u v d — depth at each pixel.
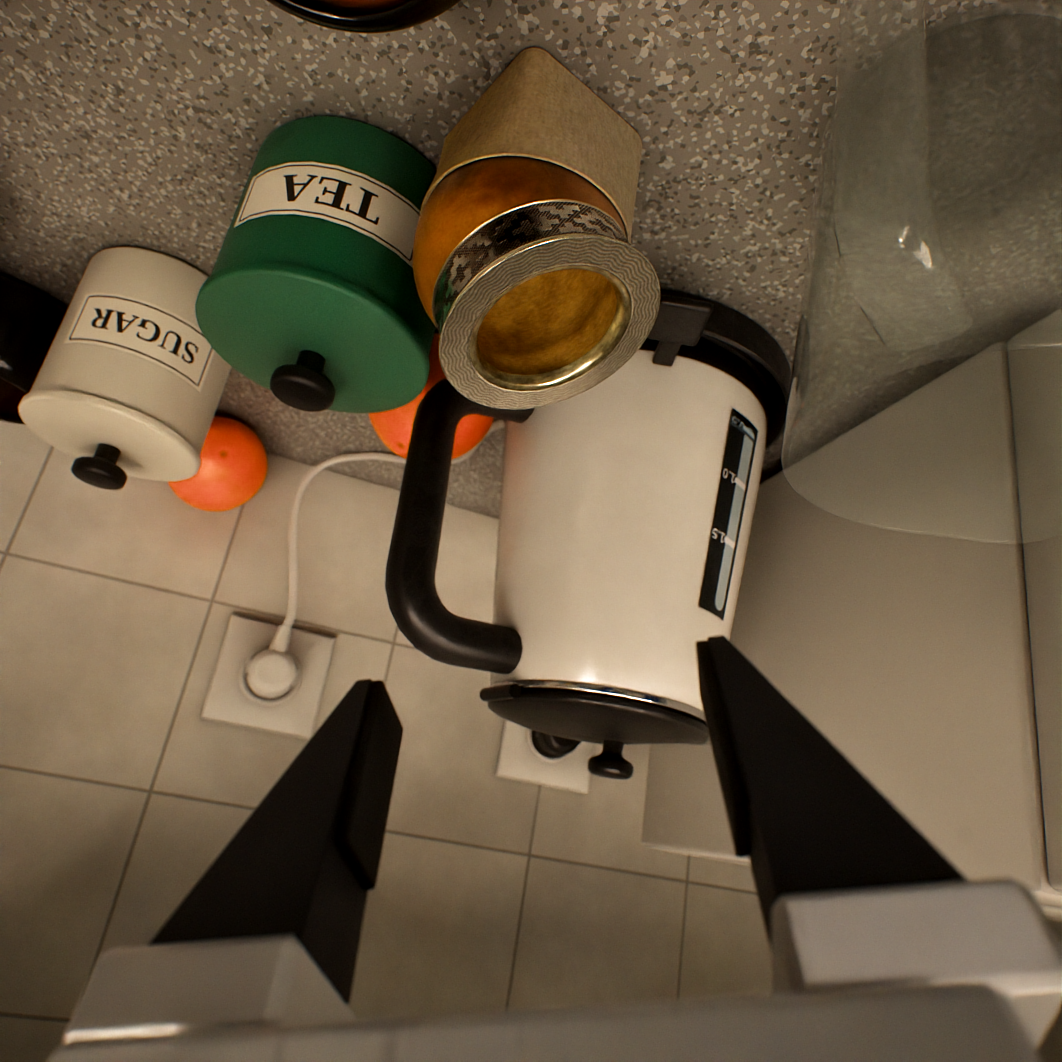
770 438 0.483
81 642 0.583
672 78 0.296
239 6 0.297
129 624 0.598
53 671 0.572
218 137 0.358
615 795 0.685
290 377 0.329
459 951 0.606
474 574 0.703
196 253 0.439
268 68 0.320
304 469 0.680
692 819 0.521
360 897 0.118
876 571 0.417
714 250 0.374
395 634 0.663
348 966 0.110
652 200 0.352
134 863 0.553
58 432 0.435
